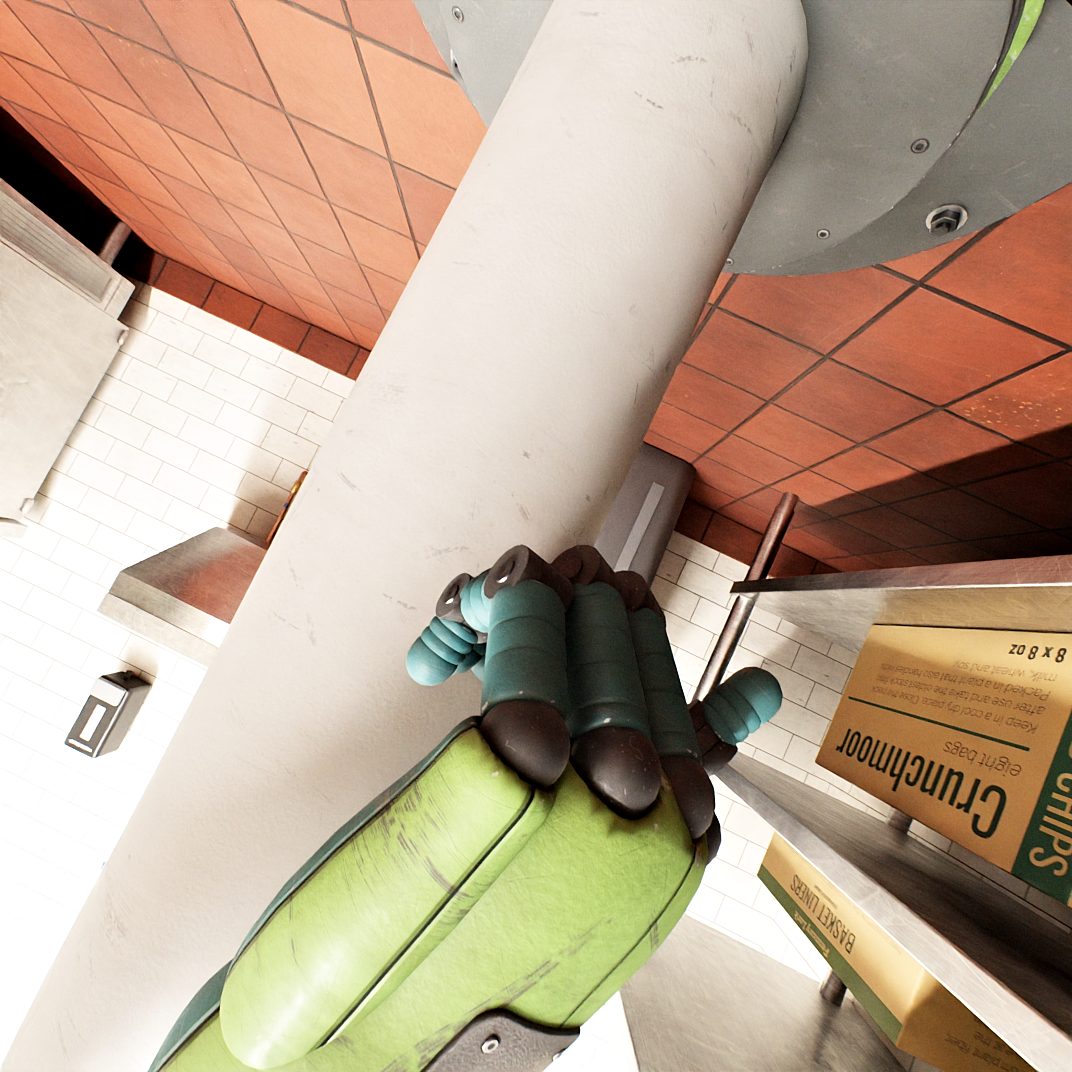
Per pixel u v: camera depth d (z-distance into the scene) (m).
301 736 0.204
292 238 1.066
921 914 0.443
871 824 0.944
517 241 0.223
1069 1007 0.376
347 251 1.012
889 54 0.256
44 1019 0.212
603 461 0.243
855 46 0.259
